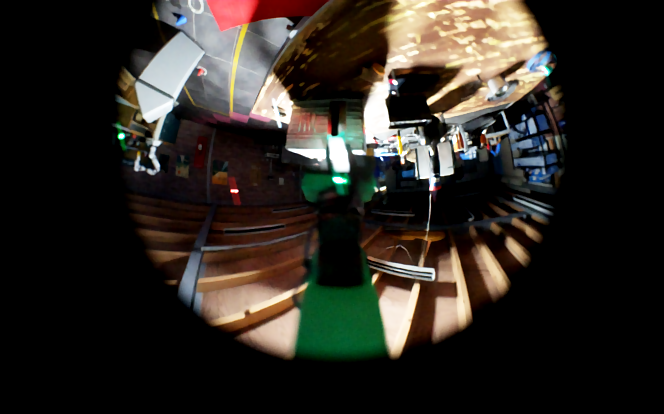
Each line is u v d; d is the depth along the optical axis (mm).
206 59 525
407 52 166
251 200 3052
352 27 133
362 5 92
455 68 158
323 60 206
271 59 865
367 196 158
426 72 204
